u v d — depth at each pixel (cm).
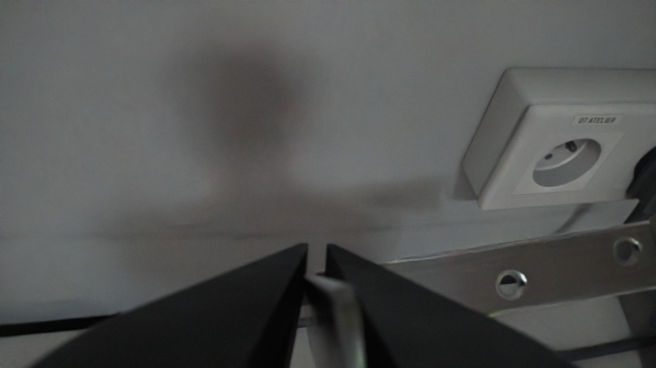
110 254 35.7
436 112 31.9
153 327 6.3
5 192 29.7
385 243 41.4
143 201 32.5
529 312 43.6
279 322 8.1
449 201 39.0
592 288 15.2
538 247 15.2
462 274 14.9
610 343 42.8
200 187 32.6
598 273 15.3
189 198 33.2
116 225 33.7
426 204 38.7
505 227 43.3
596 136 30.0
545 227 44.6
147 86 26.4
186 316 6.8
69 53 24.3
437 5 26.3
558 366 5.8
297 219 37.0
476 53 29.1
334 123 30.9
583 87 29.8
